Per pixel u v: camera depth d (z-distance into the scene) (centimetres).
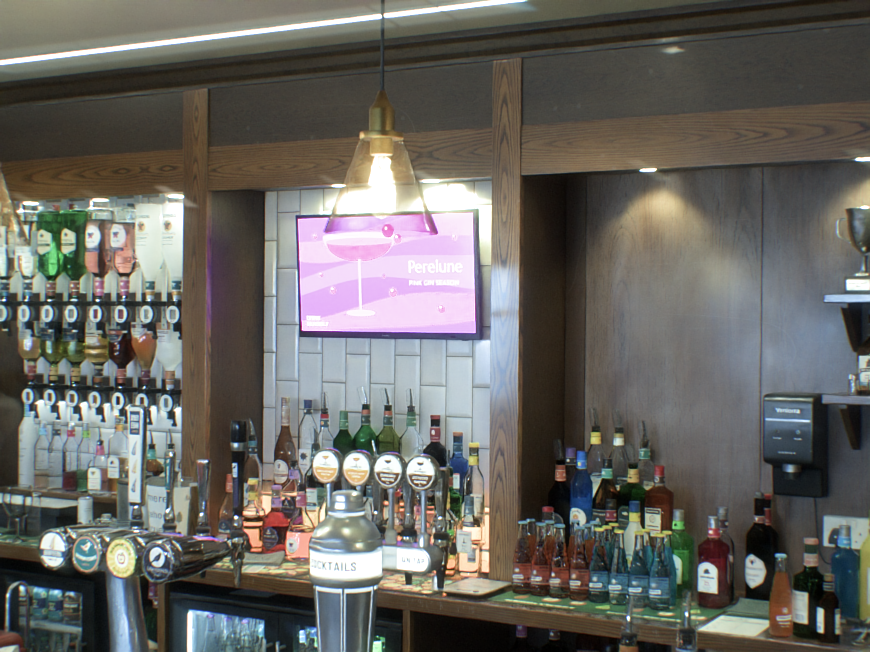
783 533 418.8
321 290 497.2
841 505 410.1
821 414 405.3
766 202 421.5
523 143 427.2
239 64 477.8
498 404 431.1
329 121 464.4
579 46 416.9
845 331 409.5
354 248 488.8
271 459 515.4
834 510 411.1
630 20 404.5
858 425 404.8
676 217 435.9
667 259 437.4
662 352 438.2
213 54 475.4
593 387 450.1
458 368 475.3
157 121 502.4
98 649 484.7
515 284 428.1
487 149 433.6
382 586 426.5
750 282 423.9
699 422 432.1
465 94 438.2
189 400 493.5
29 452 570.0
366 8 403.1
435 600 411.0
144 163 504.7
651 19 401.8
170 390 524.2
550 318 446.7
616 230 446.1
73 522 536.4
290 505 486.9
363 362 494.9
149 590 493.2
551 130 422.5
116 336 534.0
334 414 501.2
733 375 426.6
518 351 427.7
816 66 382.5
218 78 485.0
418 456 276.3
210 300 491.6
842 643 356.7
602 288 448.6
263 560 463.7
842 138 378.3
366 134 231.9
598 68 415.3
